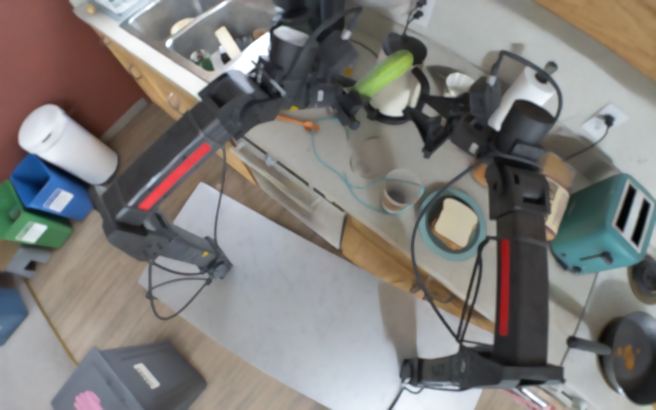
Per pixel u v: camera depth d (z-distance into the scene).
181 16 1.157
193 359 1.377
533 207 0.287
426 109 0.795
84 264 1.531
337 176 0.720
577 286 0.625
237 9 1.031
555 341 0.582
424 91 0.588
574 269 0.602
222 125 0.306
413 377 0.521
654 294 0.598
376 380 0.624
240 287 0.695
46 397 1.250
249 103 0.303
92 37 1.294
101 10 1.018
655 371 0.516
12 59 1.013
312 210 0.891
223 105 0.305
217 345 1.406
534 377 0.234
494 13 0.581
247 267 0.712
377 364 0.637
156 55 0.888
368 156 0.739
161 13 1.068
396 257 0.840
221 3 0.983
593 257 0.536
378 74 0.458
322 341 0.655
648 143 0.527
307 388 0.618
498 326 0.285
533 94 0.557
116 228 0.275
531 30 0.551
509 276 0.283
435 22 0.713
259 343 0.651
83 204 1.568
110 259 1.546
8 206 1.359
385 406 0.603
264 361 0.637
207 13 0.962
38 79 1.178
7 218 1.317
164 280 0.696
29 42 1.036
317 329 0.665
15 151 1.271
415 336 0.658
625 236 0.474
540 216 0.289
